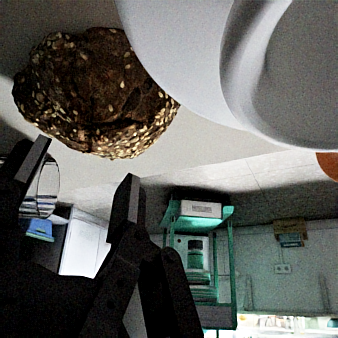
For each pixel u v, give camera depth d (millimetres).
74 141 204
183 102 82
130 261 122
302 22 54
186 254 2580
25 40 173
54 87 172
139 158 304
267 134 64
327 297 2622
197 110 85
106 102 171
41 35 169
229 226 2266
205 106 81
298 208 2623
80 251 2797
